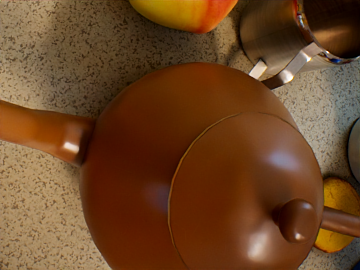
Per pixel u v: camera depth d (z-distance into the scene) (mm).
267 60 252
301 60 208
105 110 191
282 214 108
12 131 133
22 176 225
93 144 173
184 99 160
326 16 261
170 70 184
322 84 286
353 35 234
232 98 156
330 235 247
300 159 130
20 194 222
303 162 130
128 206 144
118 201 149
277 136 135
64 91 243
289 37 217
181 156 137
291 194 120
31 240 217
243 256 115
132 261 146
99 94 247
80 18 256
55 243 219
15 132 134
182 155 137
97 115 244
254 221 116
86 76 248
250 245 114
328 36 260
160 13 220
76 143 178
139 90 177
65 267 217
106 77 251
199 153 133
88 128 185
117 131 164
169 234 129
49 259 216
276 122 142
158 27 266
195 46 269
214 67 185
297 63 208
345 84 291
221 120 140
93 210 159
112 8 263
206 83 168
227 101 154
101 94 247
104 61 253
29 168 227
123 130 163
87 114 243
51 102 240
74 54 250
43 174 228
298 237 103
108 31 258
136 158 150
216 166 127
